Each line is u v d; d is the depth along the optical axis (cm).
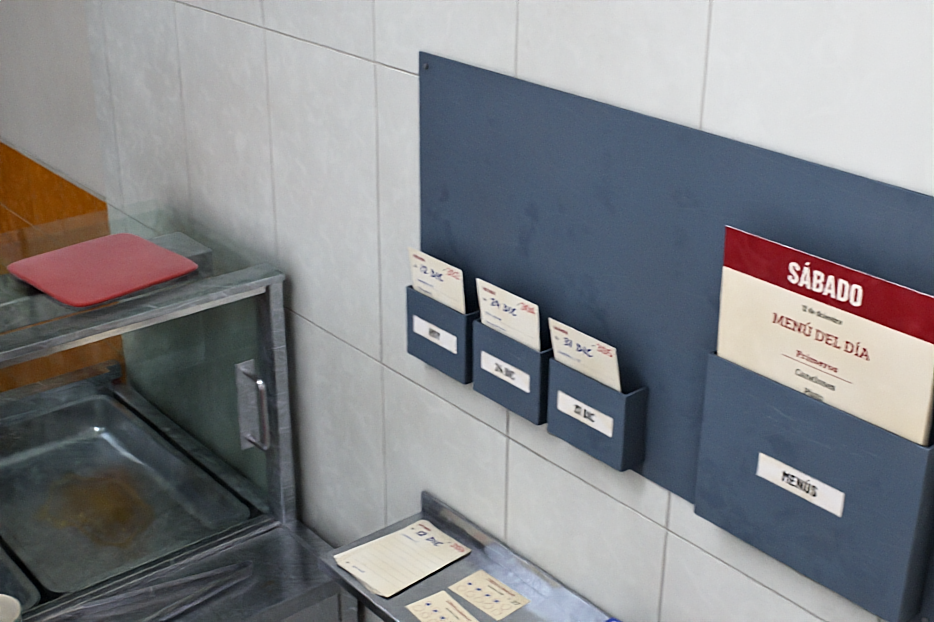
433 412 160.9
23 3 232.2
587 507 141.9
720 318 114.2
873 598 108.8
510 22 130.9
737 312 112.4
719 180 114.2
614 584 141.7
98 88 214.6
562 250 133.2
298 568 183.1
